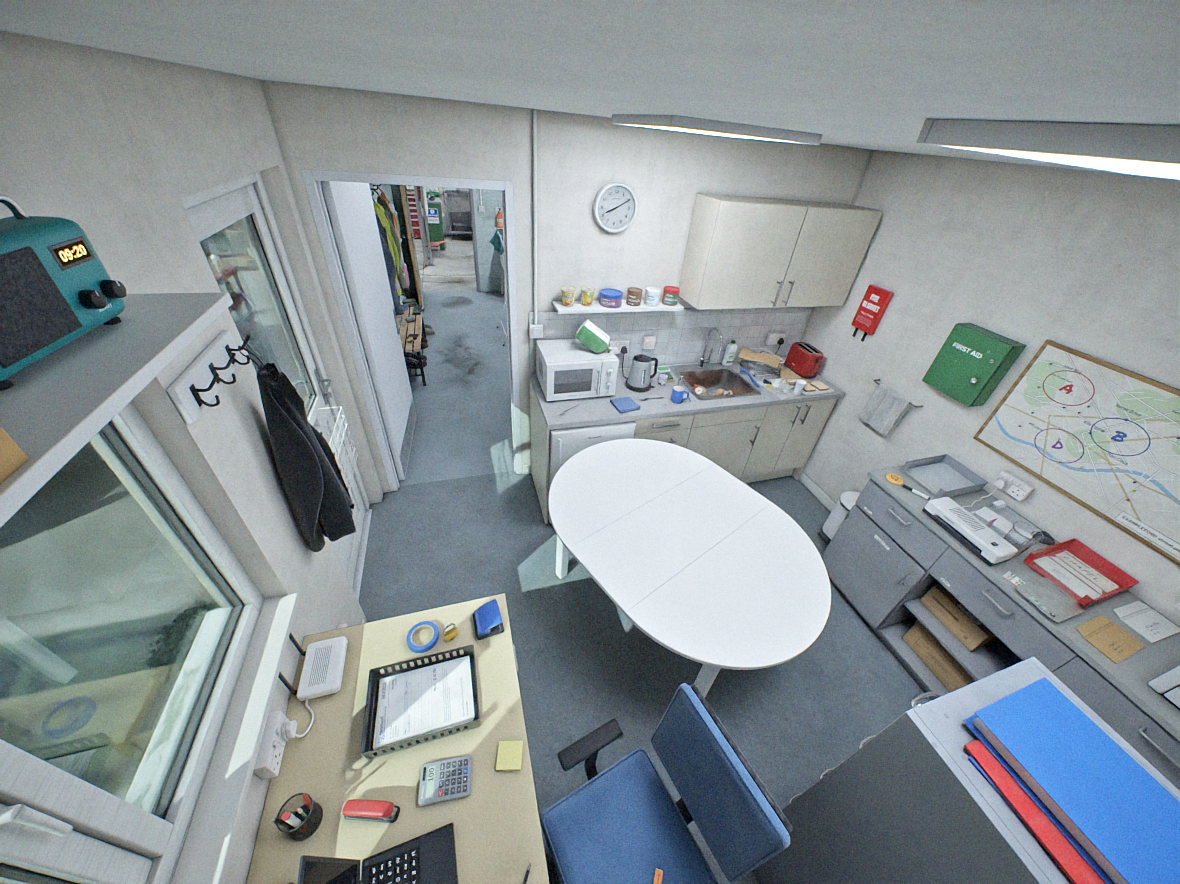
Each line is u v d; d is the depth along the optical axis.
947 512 2.035
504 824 1.180
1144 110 0.365
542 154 2.197
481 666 1.520
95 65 0.874
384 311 3.013
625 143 2.282
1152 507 1.740
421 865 1.086
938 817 0.910
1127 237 1.732
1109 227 1.777
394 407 3.108
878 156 2.702
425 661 1.517
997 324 2.202
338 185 2.207
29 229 0.535
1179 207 1.593
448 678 1.459
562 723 2.030
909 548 2.226
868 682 2.313
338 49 0.564
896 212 2.636
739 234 2.473
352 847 1.114
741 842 1.150
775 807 1.085
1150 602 1.784
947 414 2.489
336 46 0.537
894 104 0.526
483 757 1.302
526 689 2.139
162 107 1.082
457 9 0.292
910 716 0.952
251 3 0.332
